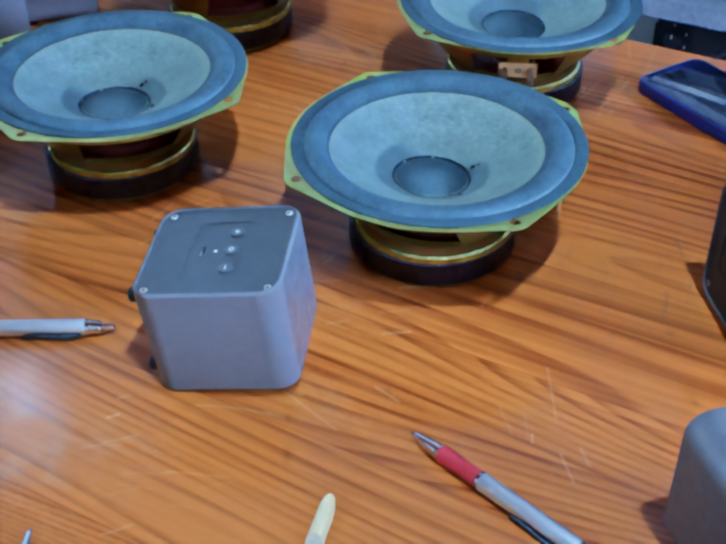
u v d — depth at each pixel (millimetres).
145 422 677
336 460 652
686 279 781
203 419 679
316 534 597
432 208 695
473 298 767
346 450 658
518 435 667
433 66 1028
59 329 732
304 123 783
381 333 739
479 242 765
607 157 905
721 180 878
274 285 644
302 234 703
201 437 667
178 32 900
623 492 632
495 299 766
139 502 629
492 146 790
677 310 755
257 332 657
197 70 862
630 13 917
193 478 642
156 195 868
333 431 670
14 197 867
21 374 711
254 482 640
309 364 717
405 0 939
